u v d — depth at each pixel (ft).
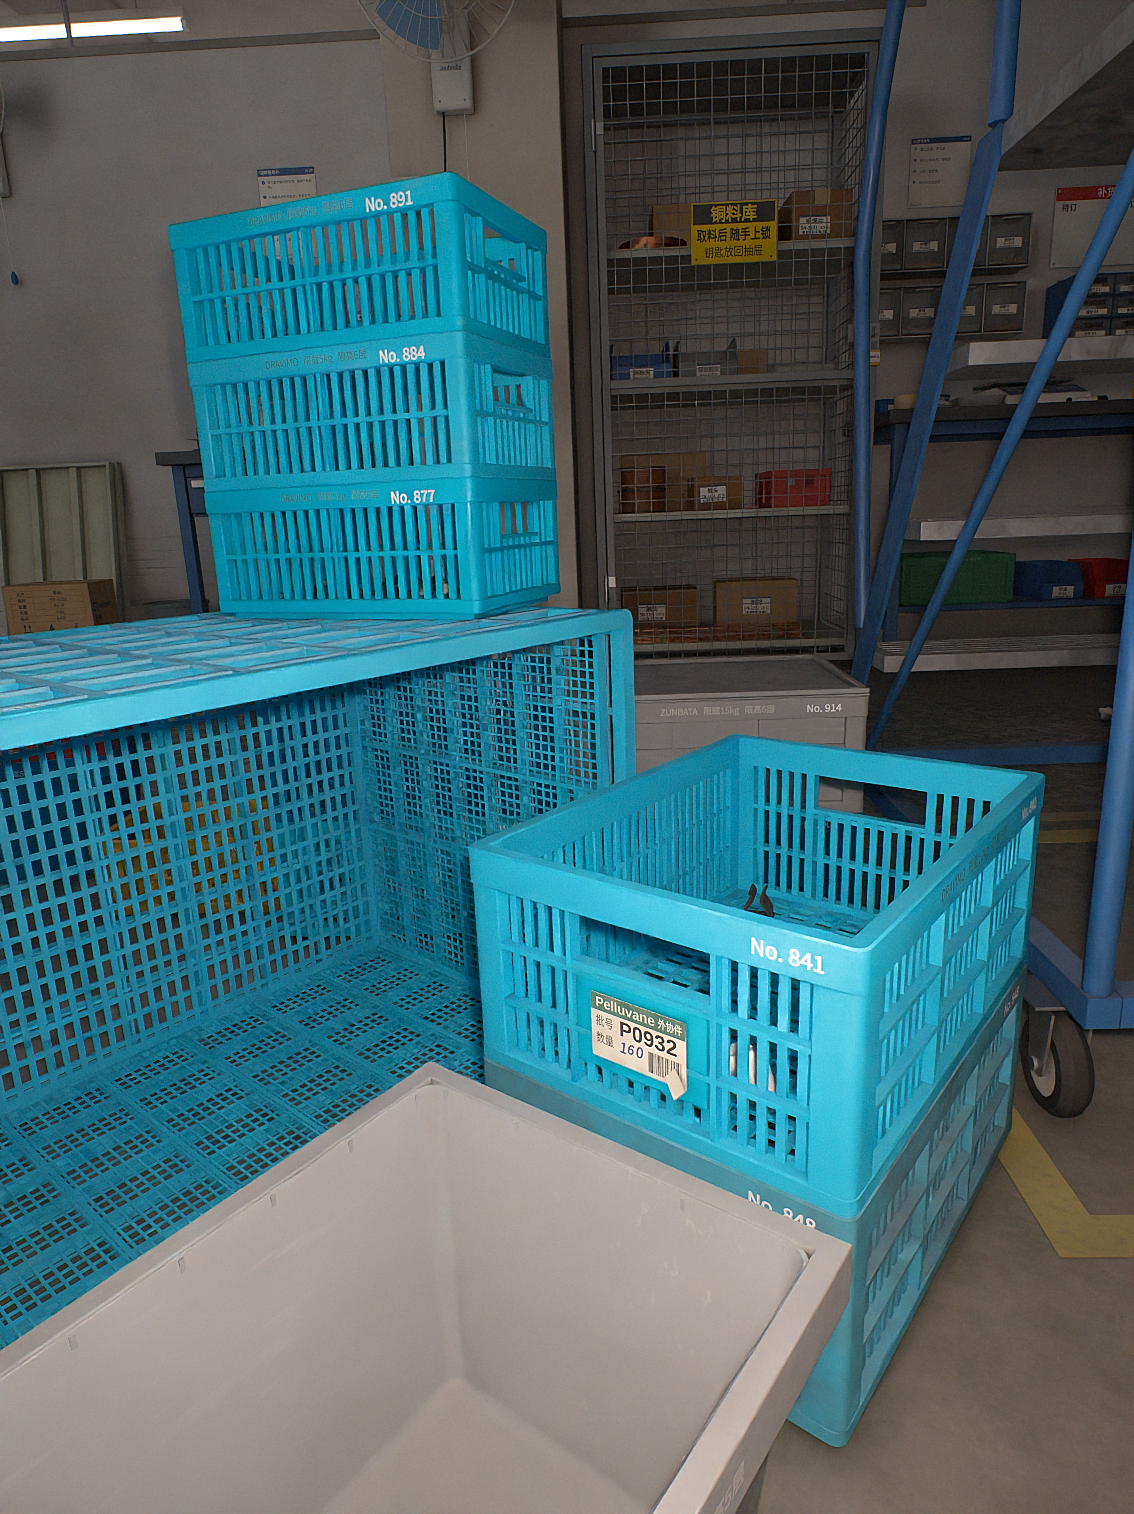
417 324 2.611
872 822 2.927
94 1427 1.489
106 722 1.775
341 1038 3.476
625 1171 1.767
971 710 8.541
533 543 3.099
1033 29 10.579
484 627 2.657
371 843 4.105
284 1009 3.701
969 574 10.945
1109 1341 2.181
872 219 4.693
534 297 3.006
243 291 2.789
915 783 2.812
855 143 10.920
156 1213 2.710
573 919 2.086
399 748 3.848
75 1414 1.466
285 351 2.788
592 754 4.177
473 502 2.701
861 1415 1.997
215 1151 2.890
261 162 11.145
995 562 10.927
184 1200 2.677
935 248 10.793
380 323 2.673
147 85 10.971
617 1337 1.828
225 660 2.253
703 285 10.984
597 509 10.165
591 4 17.007
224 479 2.982
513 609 3.204
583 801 2.532
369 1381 1.937
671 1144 2.024
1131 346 3.484
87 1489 1.482
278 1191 1.756
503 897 2.220
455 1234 2.076
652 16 10.640
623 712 3.014
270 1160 2.915
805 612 12.330
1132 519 4.055
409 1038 3.468
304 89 10.936
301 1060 3.346
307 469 2.885
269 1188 1.747
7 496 12.036
